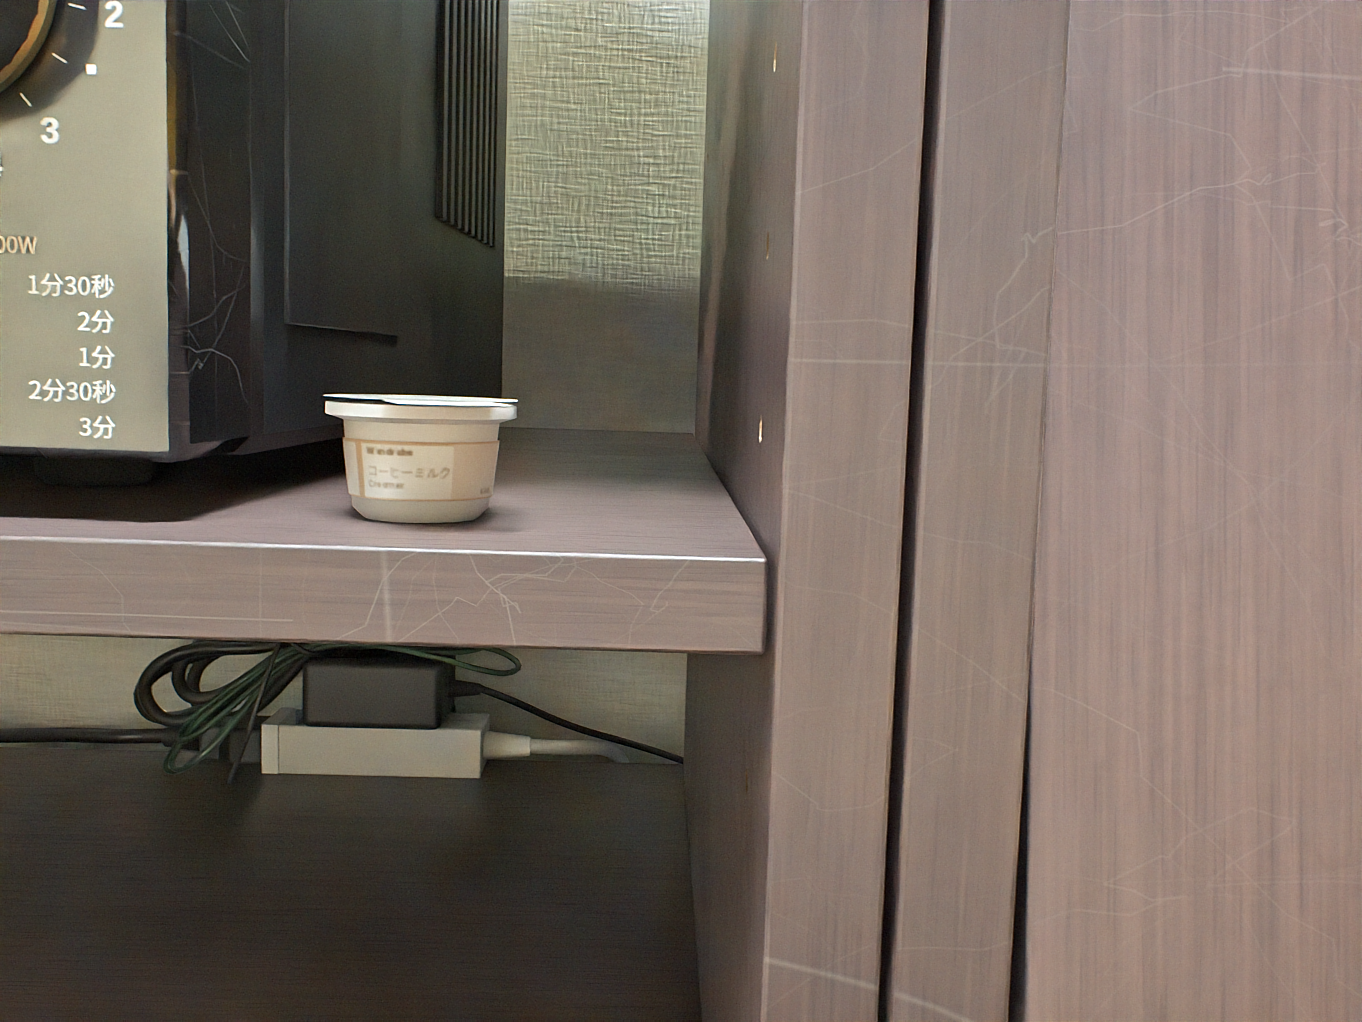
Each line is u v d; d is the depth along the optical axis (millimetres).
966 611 198
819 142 190
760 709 221
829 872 202
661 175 659
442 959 409
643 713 688
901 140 190
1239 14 216
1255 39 216
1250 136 215
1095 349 212
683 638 203
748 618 203
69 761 594
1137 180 214
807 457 195
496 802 558
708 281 502
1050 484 210
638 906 455
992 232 192
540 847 507
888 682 199
